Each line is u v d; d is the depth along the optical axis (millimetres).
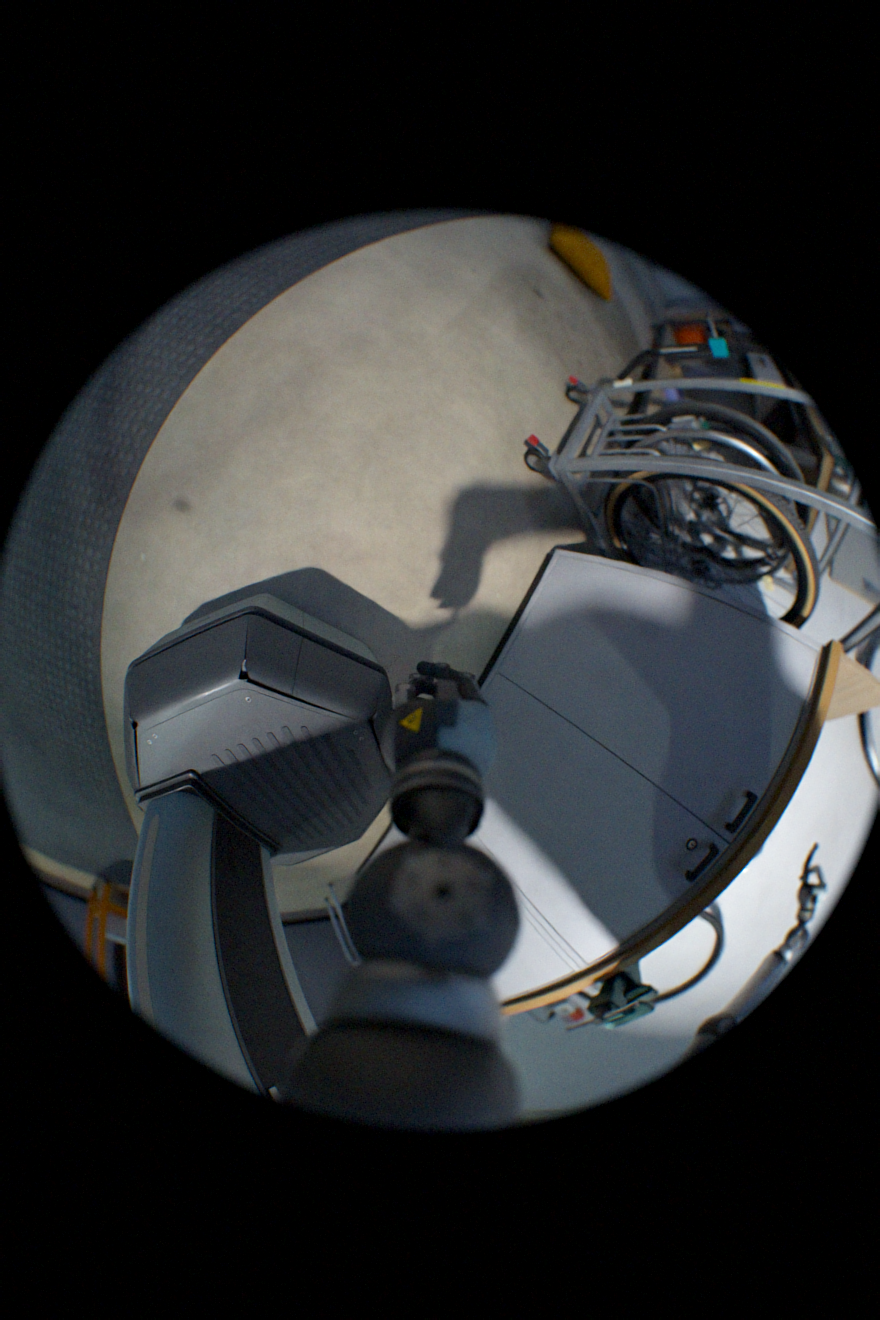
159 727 165
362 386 273
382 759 370
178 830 146
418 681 273
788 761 139
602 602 520
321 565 419
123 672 243
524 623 686
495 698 693
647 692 401
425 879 67
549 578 656
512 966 354
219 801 233
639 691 414
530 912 407
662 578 409
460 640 684
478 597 651
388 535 460
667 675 375
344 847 848
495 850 541
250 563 344
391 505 432
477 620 685
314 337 164
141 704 155
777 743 167
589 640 528
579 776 461
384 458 376
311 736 284
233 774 241
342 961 861
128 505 149
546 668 599
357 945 51
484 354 308
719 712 277
